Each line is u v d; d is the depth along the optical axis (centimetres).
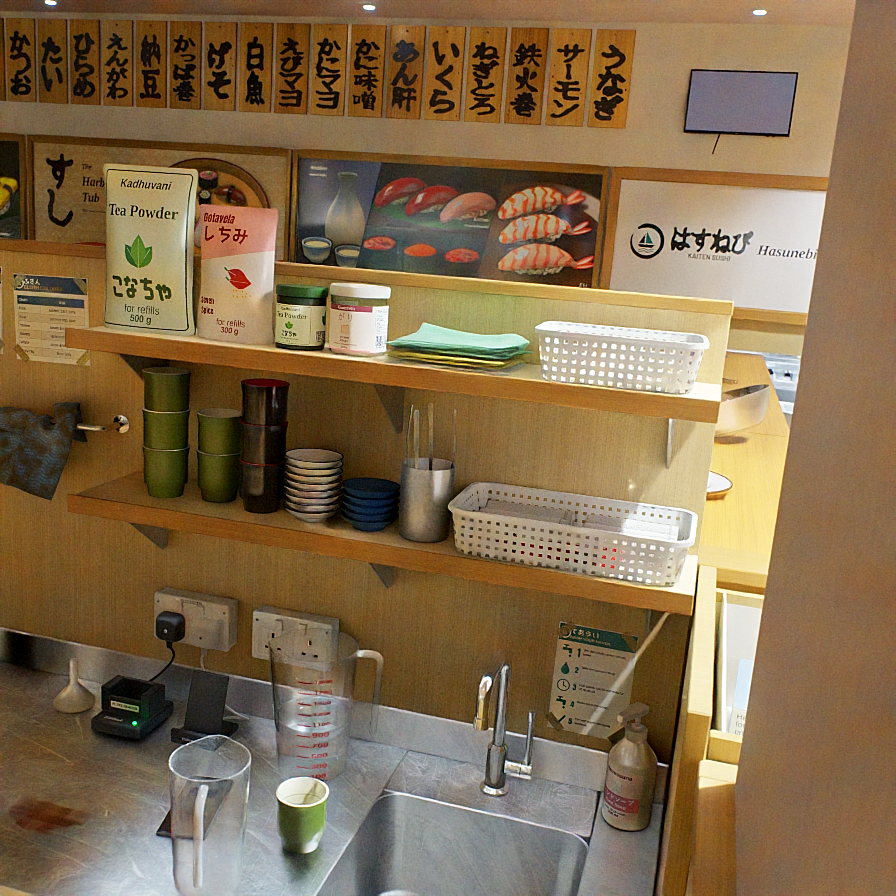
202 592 170.8
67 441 163.4
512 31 473.9
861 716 39.1
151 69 529.1
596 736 155.6
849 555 47.2
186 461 155.1
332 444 158.4
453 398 151.2
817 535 59.9
